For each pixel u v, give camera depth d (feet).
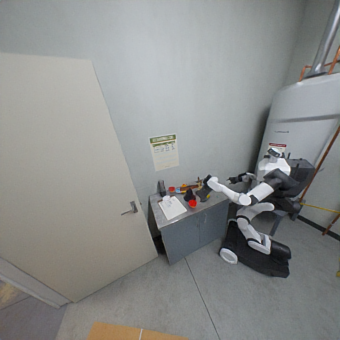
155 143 3.653
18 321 3.559
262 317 3.127
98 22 2.252
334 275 3.739
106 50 2.443
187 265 4.450
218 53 3.382
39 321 3.511
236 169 5.979
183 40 2.918
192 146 4.297
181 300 3.594
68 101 1.959
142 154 3.642
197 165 4.770
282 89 3.659
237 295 3.561
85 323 3.373
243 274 4.014
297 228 5.340
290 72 4.710
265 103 4.964
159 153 3.843
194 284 3.911
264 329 2.951
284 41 4.136
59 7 2.013
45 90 1.803
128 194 3.132
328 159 4.379
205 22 2.958
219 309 3.341
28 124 1.860
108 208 3.031
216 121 4.296
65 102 1.948
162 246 5.251
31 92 1.750
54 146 2.099
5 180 1.988
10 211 2.176
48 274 2.996
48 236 2.642
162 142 3.735
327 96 2.979
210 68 3.457
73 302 3.825
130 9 2.355
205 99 3.778
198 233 4.061
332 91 2.913
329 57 3.785
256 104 4.775
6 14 1.843
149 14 2.493
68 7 2.049
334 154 4.215
